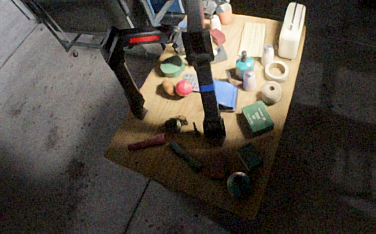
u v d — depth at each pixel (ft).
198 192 2.848
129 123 3.570
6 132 8.204
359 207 4.558
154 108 3.601
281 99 3.205
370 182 4.738
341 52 6.612
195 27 2.255
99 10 6.231
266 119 2.932
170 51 4.124
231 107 3.203
